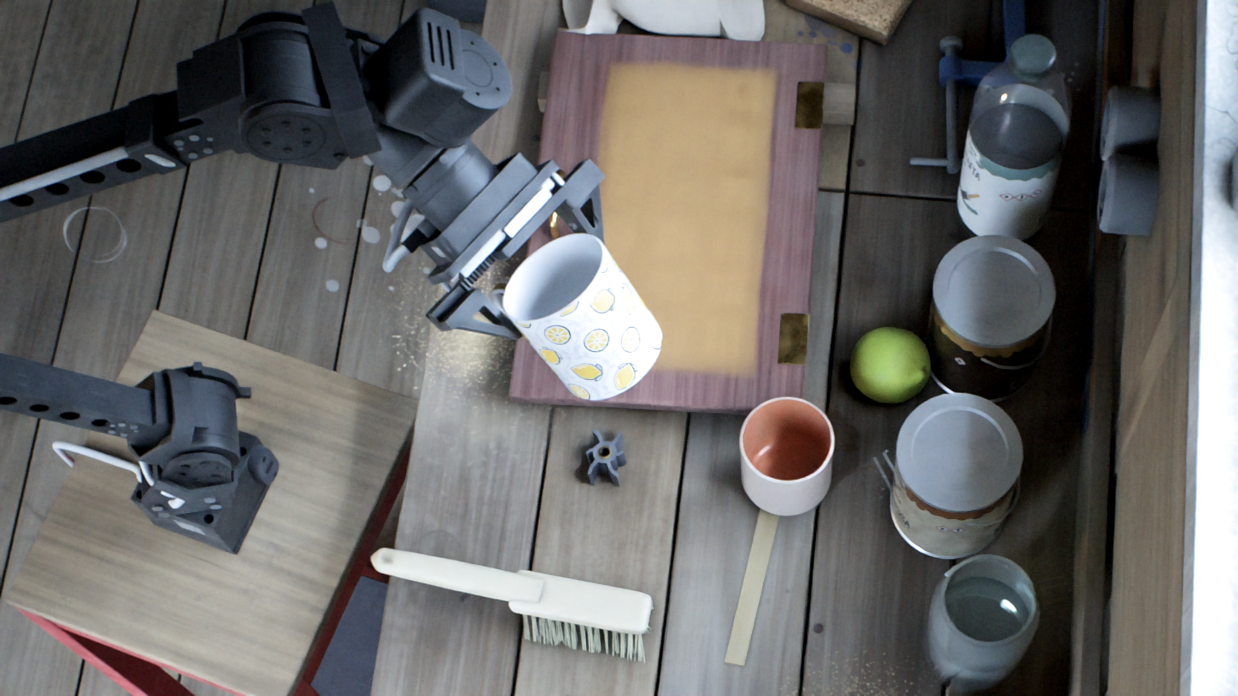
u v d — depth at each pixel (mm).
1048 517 1543
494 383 1580
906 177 1634
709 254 1572
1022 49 1381
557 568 1533
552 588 1463
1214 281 1154
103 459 1655
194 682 2424
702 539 1539
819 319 1595
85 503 1650
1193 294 1179
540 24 1681
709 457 1560
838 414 1570
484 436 1566
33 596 1626
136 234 2610
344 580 1639
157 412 1452
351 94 1069
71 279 2595
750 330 1551
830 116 1636
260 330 2567
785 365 1543
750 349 1546
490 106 1095
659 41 1632
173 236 2615
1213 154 1180
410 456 1562
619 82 1620
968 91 1659
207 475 1506
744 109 1612
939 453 1440
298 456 1662
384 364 2551
